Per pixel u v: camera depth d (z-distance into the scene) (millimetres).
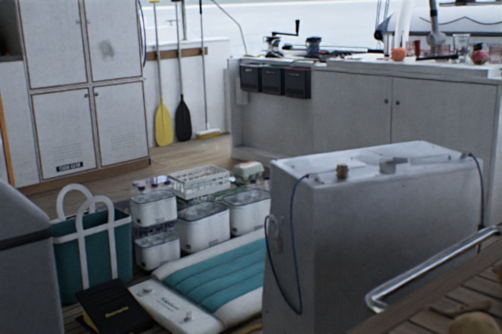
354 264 1276
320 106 3799
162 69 5016
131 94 4241
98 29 3978
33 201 3754
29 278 1566
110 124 4173
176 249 2716
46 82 3807
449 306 886
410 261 1333
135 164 4410
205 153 4822
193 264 2560
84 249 2387
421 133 3252
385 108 3405
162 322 2201
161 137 5093
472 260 1037
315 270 1241
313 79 3798
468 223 1370
